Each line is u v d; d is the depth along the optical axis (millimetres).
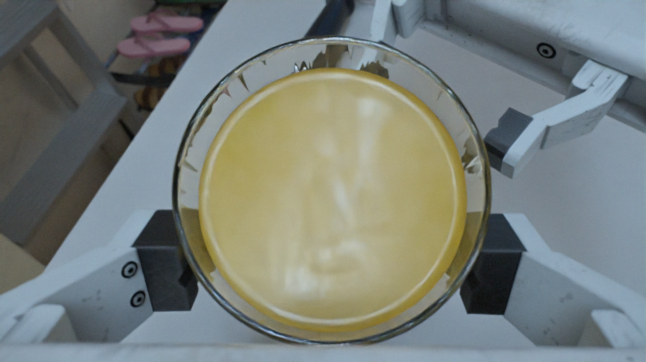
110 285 80
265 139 99
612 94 140
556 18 148
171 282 88
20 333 62
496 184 321
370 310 91
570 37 146
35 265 512
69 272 75
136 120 1014
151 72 1252
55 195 786
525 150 142
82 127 885
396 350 52
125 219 316
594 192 313
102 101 934
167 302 91
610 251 283
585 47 144
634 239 288
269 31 463
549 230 295
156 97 1183
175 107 391
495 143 147
